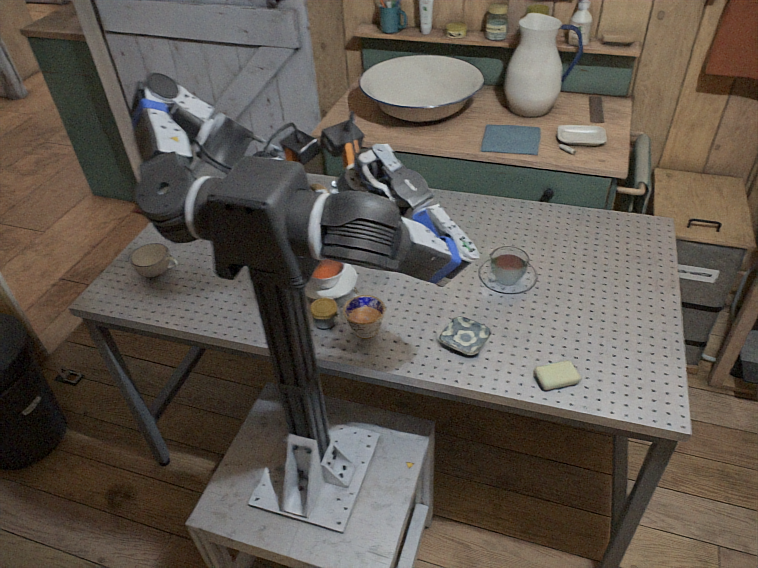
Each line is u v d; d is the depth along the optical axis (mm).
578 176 1711
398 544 1283
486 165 1781
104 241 2892
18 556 1766
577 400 1214
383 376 1306
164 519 1828
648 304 1403
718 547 1685
